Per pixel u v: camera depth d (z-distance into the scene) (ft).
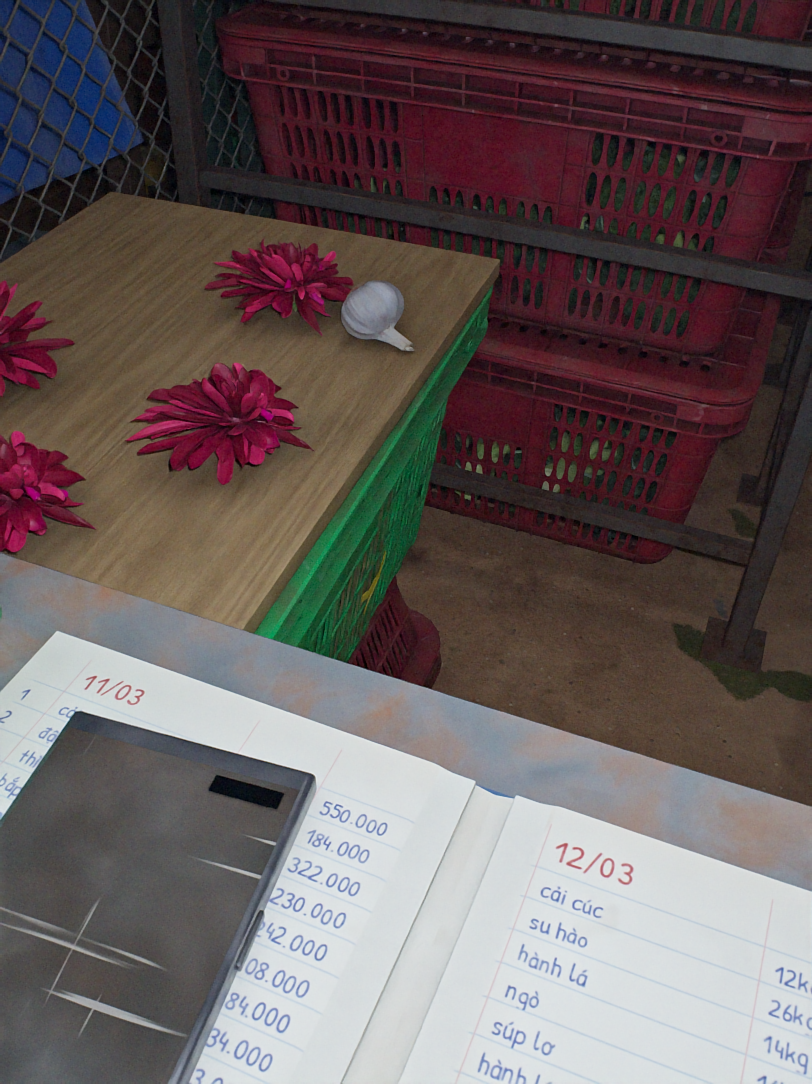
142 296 3.124
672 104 3.365
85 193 6.542
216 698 1.025
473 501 4.967
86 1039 0.736
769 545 4.049
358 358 2.865
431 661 4.178
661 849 0.902
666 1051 0.766
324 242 3.440
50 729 0.990
